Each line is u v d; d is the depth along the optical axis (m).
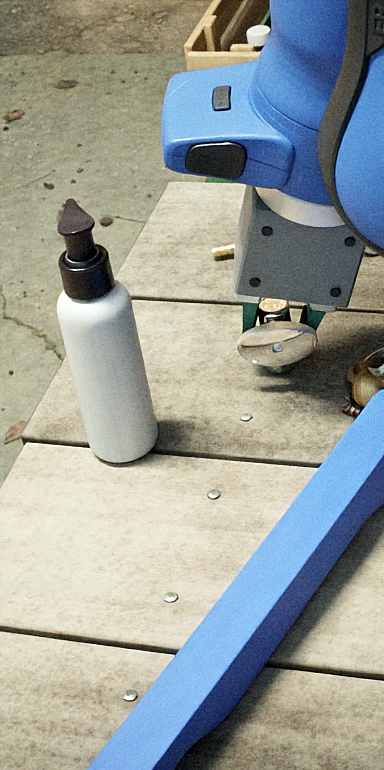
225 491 0.875
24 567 0.850
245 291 0.885
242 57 2.048
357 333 0.973
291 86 0.777
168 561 0.837
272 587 0.761
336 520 0.790
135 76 3.095
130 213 2.679
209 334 0.996
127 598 0.820
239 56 2.048
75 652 0.794
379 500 0.830
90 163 2.840
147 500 0.879
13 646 0.804
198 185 1.145
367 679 0.752
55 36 3.304
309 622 0.786
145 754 0.696
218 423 0.924
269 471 0.883
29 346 2.411
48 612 0.820
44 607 0.823
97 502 0.884
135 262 1.076
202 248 1.077
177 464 0.900
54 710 0.765
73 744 0.746
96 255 0.837
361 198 0.674
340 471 0.816
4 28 3.382
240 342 0.919
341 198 0.685
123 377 0.869
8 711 0.769
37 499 0.894
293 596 0.769
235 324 1.000
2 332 2.453
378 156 0.659
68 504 0.886
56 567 0.847
